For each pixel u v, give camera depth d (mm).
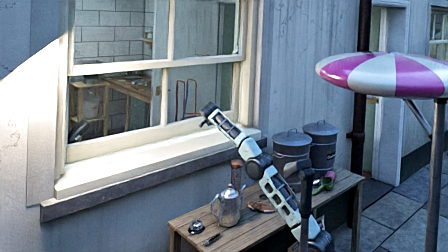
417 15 4390
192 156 2100
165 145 2121
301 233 1399
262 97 2536
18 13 1484
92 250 1755
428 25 4651
